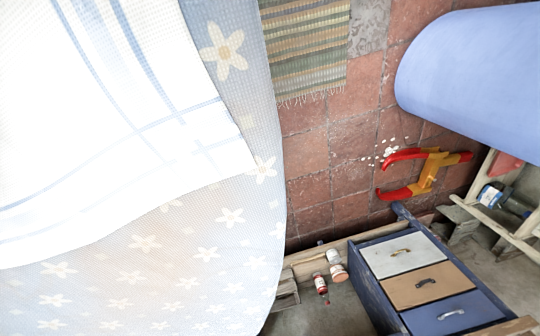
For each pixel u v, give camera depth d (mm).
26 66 81
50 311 179
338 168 1289
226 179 131
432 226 1875
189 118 104
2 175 104
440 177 1527
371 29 866
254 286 220
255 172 132
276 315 1668
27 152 100
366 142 1210
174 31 83
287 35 819
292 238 1638
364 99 1047
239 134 114
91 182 115
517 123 599
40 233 128
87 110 94
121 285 176
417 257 1222
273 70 885
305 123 1064
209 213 146
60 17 75
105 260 154
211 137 112
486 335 891
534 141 580
